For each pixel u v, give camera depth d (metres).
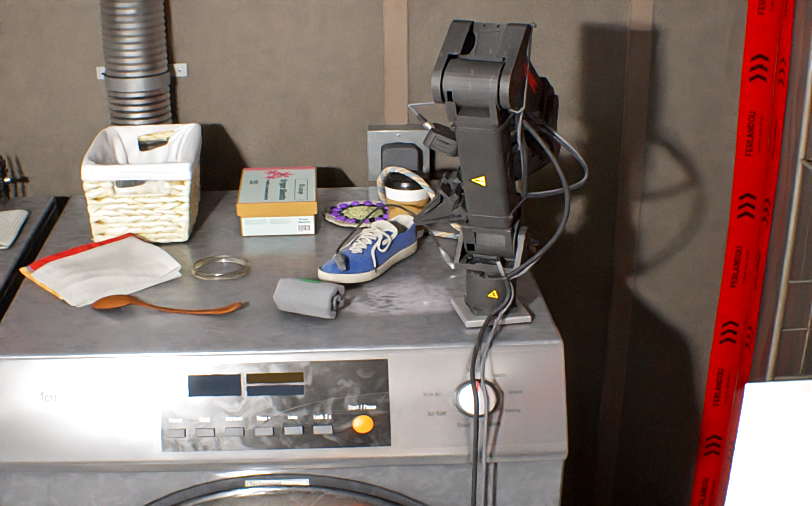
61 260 1.698
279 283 1.572
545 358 1.500
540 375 1.497
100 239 1.812
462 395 1.467
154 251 1.716
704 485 2.552
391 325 1.547
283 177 1.941
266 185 1.904
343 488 1.525
